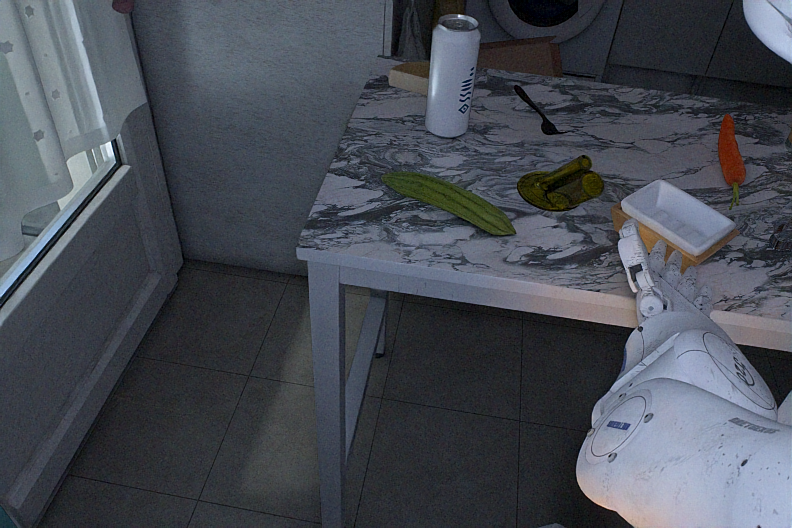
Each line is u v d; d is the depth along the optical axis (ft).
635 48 8.492
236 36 4.590
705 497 0.911
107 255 4.808
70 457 4.505
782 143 3.325
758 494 0.803
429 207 2.755
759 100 8.845
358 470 4.647
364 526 4.343
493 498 4.542
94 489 4.421
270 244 5.884
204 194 5.615
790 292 2.485
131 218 5.086
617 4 8.100
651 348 1.504
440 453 4.784
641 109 3.502
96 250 4.647
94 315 4.748
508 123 3.308
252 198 5.559
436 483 4.604
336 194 2.787
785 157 3.224
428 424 4.964
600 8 8.046
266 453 4.705
